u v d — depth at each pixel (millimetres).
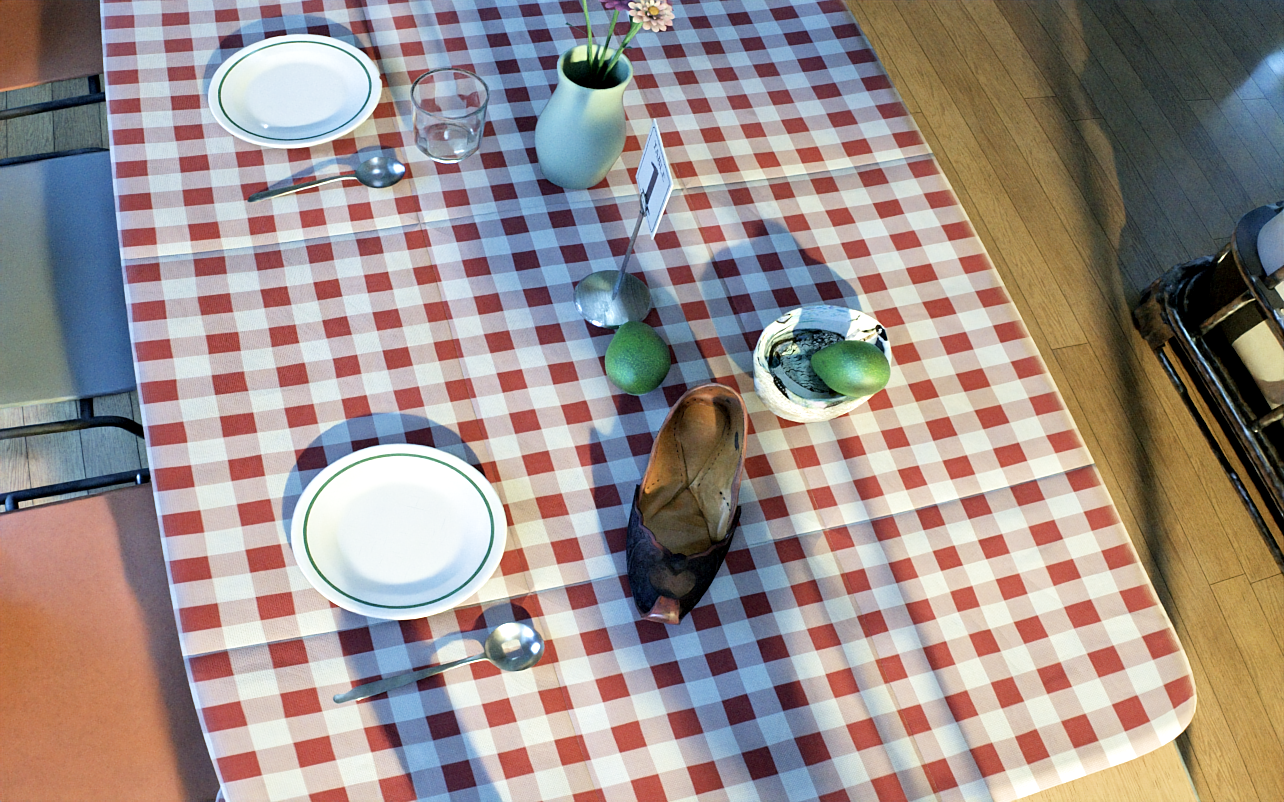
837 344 986
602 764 848
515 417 971
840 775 867
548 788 832
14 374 1193
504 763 838
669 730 869
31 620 1082
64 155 1354
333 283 999
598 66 966
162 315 942
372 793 809
